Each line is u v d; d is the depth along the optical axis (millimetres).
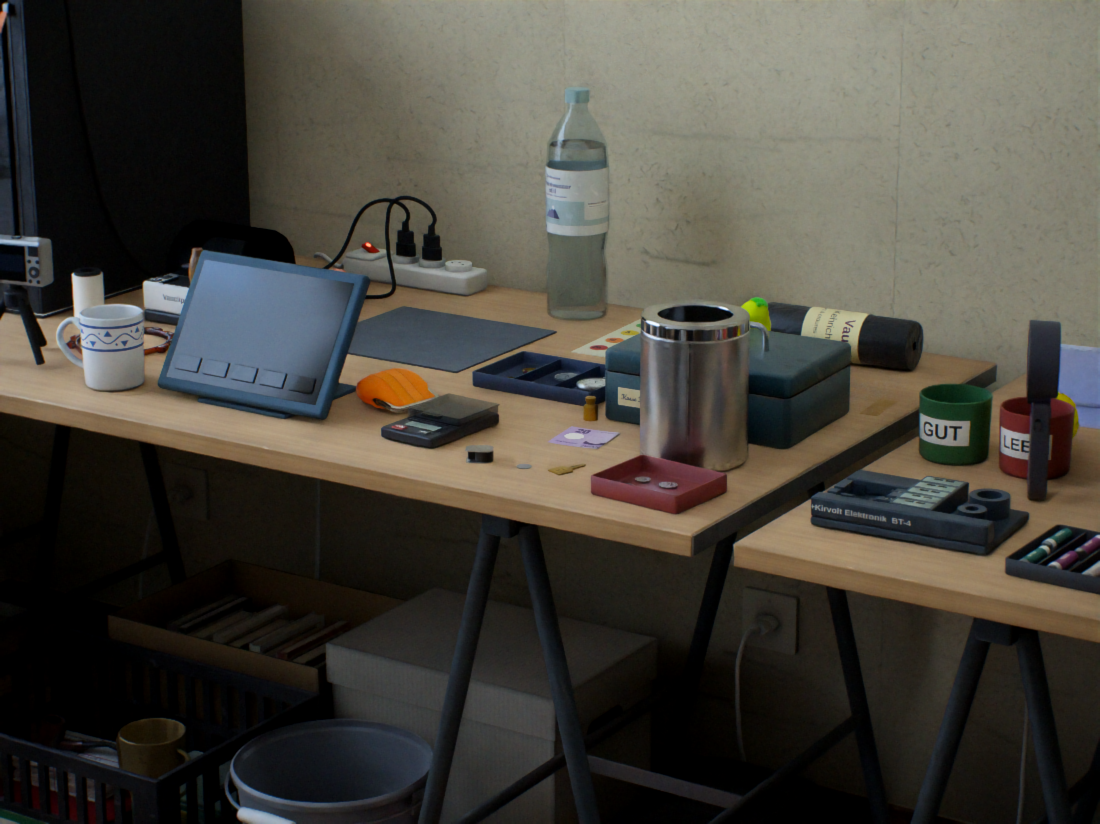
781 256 3599
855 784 3746
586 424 3145
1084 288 3364
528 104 3767
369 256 3832
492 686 3531
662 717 3906
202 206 3890
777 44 3521
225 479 4278
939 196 3445
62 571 4544
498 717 3538
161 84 3771
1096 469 2968
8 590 4614
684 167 3649
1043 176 3357
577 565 3924
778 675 3772
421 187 3910
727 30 3558
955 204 3435
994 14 3340
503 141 3807
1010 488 2904
